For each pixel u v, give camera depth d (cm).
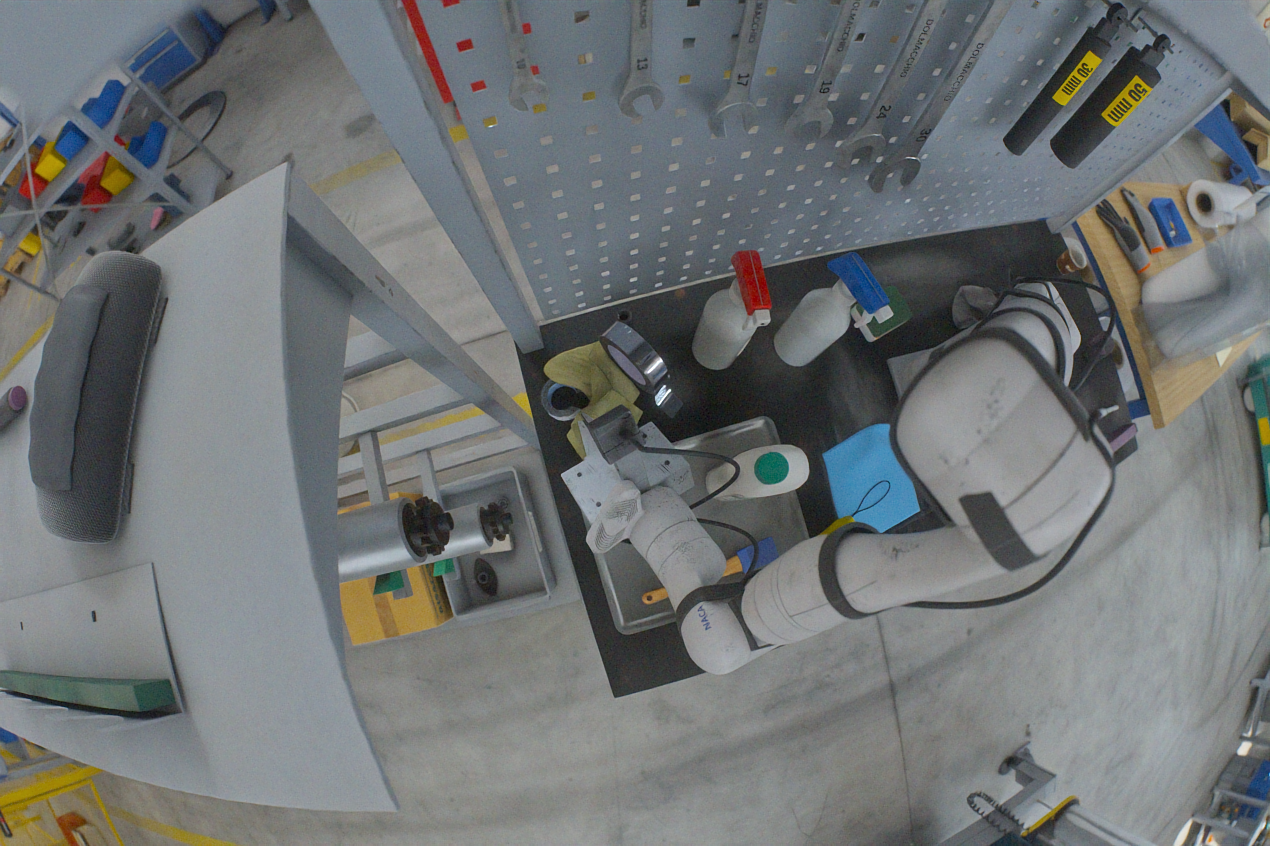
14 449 24.6
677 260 63.8
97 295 21.6
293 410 28.4
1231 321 49.1
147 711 19.8
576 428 70.5
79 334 20.4
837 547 30.7
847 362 75.8
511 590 148.8
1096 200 65.3
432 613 124.2
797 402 74.6
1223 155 198.2
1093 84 32.6
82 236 129.1
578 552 70.7
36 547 22.9
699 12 25.9
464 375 72.8
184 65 202.7
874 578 26.9
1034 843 84.7
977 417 17.7
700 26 27.2
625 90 28.8
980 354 18.1
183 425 25.0
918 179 54.5
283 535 23.7
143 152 123.8
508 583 149.2
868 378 75.3
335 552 28.9
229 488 24.2
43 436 18.4
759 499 71.8
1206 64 20.3
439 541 47.7
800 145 43.9
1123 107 27.7
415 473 142.8
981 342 18.7
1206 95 26.8
